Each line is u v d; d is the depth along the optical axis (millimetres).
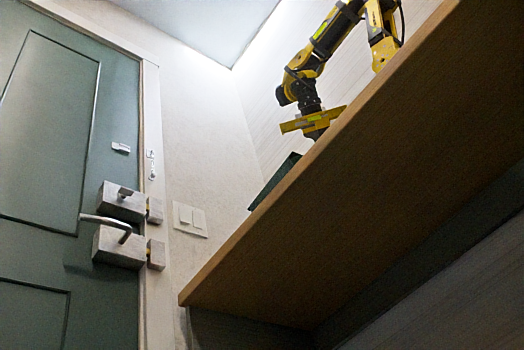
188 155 1633
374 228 1040
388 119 828
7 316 860
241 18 2339
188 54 2288
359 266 1132
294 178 888
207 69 2303
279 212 940
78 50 1679
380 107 806
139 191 1341
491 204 996
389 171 922
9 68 1368
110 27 1967
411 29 1443
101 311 988
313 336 1289
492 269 980
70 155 1267
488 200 1005
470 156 940
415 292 1112
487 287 976
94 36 1811
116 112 1550
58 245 1038
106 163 1336
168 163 1523
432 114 841
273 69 2104
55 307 930
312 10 1998
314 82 1199
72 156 1269
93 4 2023
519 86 837
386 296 1136
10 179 1085
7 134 1179
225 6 2282
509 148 947
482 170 977
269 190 1366
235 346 1095
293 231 990
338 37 1232
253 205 1421
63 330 902
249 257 1021
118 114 1549
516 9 726
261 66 2216
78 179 1221
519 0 717
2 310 862
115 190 1216
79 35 1761
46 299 930
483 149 933
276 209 932
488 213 995
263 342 1160
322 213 969
